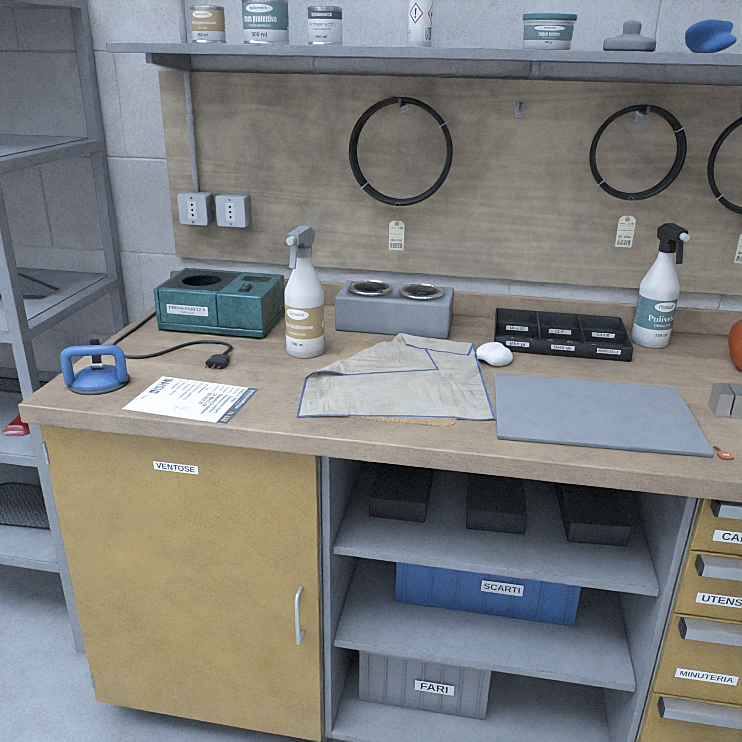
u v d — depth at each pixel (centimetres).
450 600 158.2
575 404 132.6
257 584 142.6
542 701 168.4
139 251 190.2
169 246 188.1
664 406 132.4
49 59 173.3
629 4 146.8
